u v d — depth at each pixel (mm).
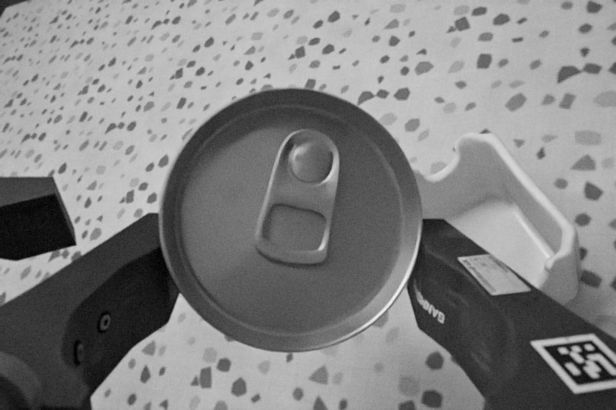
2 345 109
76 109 664
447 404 316
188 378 405
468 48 434
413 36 467
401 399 329
